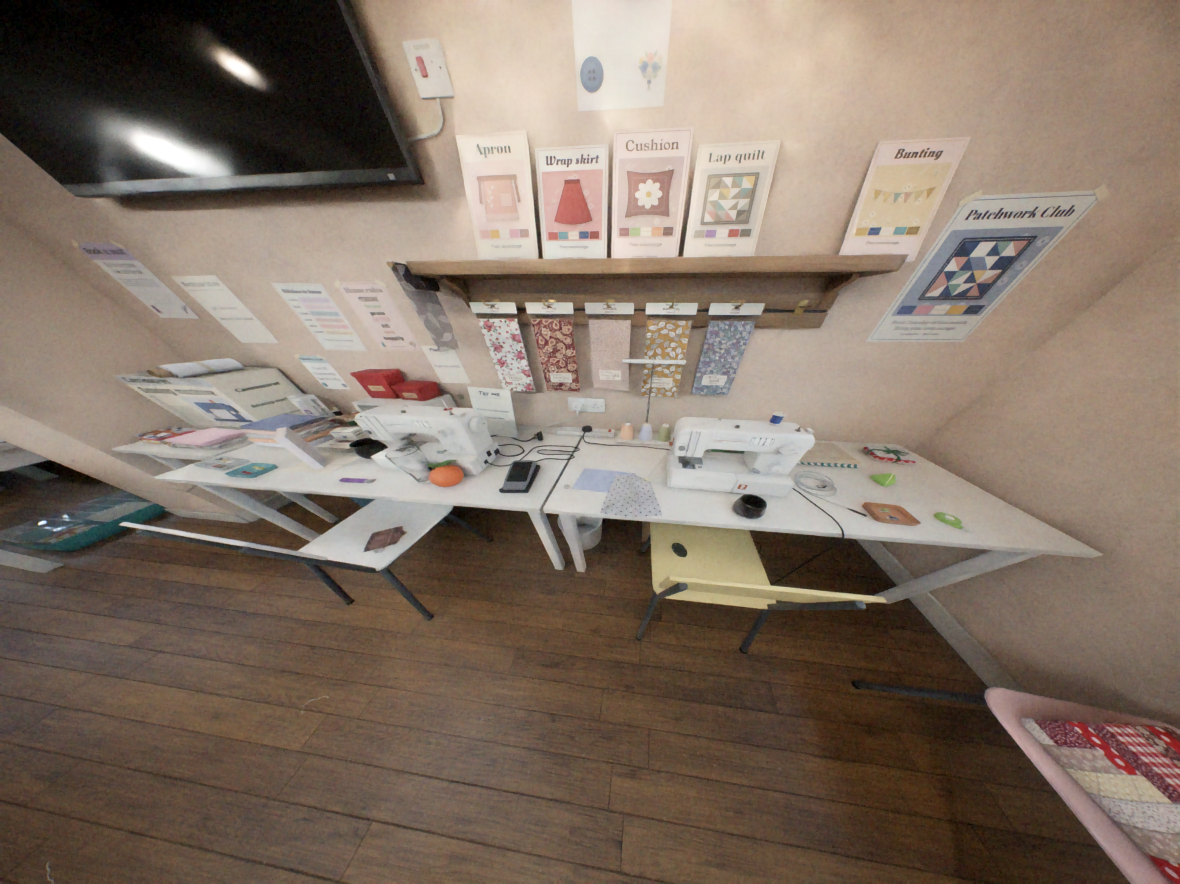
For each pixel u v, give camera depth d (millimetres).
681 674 858
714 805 630
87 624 983
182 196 755
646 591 1114
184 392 1040
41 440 1024
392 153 601
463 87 560
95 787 648
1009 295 718
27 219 844
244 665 873
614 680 843
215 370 1041
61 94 583
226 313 1010
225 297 964
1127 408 647
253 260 862
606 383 1010
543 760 692
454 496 784
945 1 442
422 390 1061
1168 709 565
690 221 643
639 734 736
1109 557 652
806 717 769
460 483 844
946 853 576
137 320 1081
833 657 904
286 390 1209
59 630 964
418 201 707
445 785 654
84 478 1831
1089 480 692
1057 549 621
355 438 1054
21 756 692
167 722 751
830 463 949
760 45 489
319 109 561
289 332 1046
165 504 1409
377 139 587
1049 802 637
